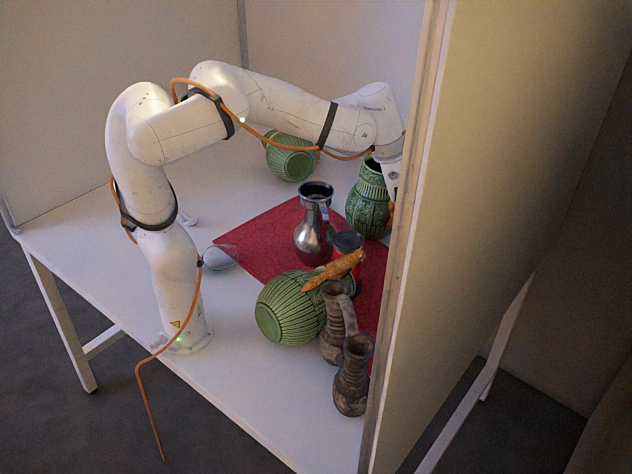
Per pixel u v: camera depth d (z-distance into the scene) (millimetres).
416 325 651
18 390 2006
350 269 1189
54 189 1569
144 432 1879
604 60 948
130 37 1564
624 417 1042
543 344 1922
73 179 1606
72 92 1490
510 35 490
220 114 776
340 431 1031
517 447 1856
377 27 1548
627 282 1595
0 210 1461
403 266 537
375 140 1013
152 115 772
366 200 1396
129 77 1616
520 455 1833
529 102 646
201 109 774
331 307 1044
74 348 1824
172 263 1006
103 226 1530
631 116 1372
